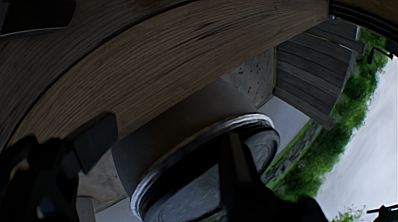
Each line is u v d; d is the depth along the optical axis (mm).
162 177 200
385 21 145
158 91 205
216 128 223
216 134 223
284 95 1919
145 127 250
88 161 56
